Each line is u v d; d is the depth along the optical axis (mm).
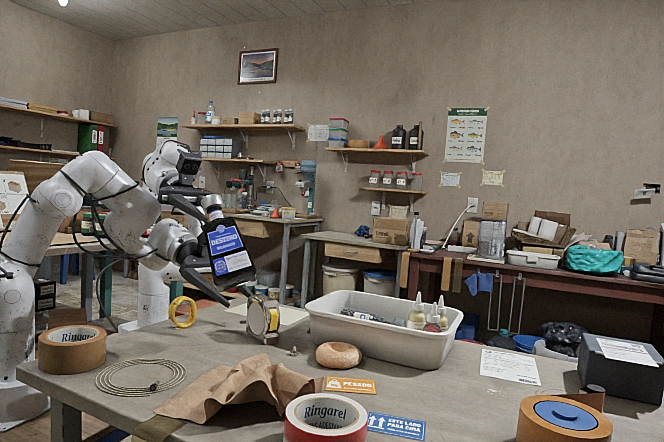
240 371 631
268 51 4050
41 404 819
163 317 1144
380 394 667
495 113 3235
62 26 4376
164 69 4622
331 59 3789
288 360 775
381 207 3640
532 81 3118
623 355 693
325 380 704
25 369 647
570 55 3006
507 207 2932
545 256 2454
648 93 2814
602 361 709
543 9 3067
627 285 2294
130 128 4868
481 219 3304
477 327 3209
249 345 833
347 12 3710
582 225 3013
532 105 3124
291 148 3987
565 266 2501
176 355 756
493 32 3218
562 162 3054
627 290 2294
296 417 491
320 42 3828
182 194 898
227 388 571
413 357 775
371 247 3169
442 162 3415
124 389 614
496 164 3245
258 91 4120
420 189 3496
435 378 741
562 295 3081
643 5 2802
